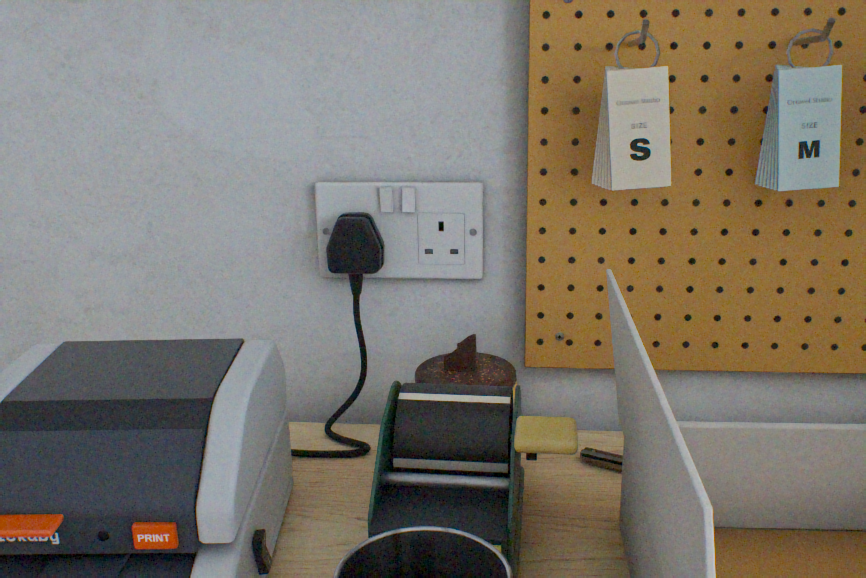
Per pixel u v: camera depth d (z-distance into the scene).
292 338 0.798
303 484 0.692
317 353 0.800
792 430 0.586
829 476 0.593
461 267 0.753
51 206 0.784
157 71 0.738
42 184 0.778
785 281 0.717
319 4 0.709
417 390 0.610
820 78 0.626
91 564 0.479
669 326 0.738
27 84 0.753
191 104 0.744
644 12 0.667
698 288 0.726
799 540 0.595
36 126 0.763
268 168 0.753
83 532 0.477
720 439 0.592
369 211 0.746
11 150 0.772
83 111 0.755
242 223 0.770
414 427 0.588
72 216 0.785
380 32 0.710
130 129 0.756
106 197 0.776
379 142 0.737
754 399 0.770
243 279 0.786
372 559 0.440
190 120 0.748
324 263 0.764
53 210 0.785
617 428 0.791
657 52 0.636
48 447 0.492
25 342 0.828
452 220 0.741
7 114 0.763
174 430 0.501
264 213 0.766
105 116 0.754
